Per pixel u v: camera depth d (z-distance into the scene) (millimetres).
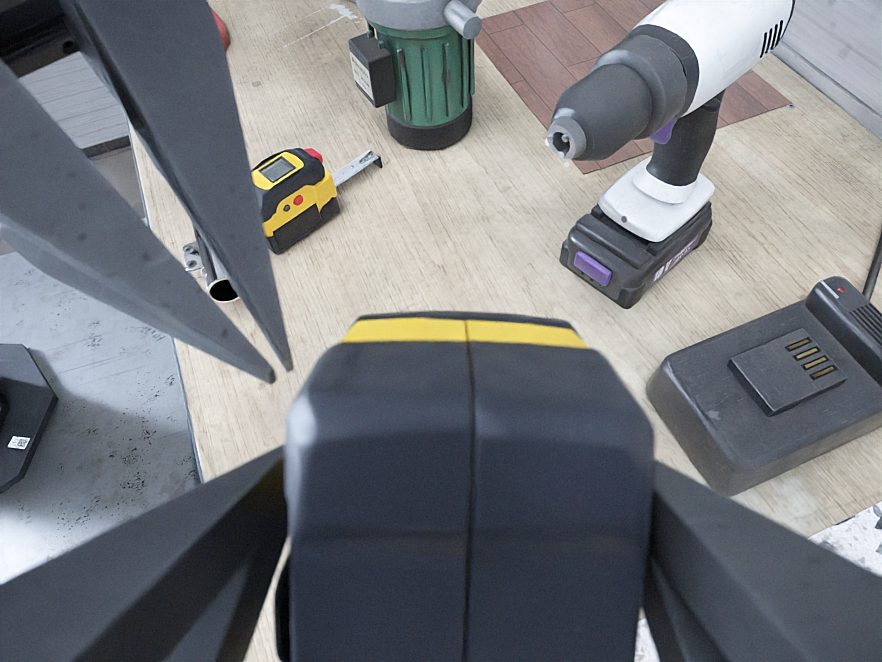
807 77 685
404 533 72
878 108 622
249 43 774
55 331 691
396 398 71
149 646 62
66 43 141
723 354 440
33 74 1808
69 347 678
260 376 119
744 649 60
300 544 74
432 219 592
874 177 594
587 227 512
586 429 68
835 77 654
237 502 80
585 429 68
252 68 744
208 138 109
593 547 73
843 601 56
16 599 58
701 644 75
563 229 577
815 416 411
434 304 537
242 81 730
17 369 654
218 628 79
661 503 78
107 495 582
